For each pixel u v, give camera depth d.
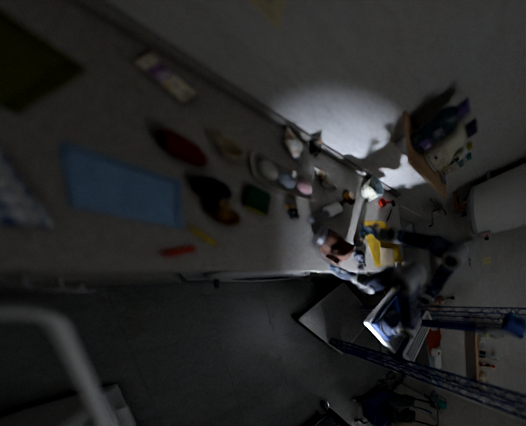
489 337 1.661
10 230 0.325
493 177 1.141
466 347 1.992
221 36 0.452
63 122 0.362
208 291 1.055
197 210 0.513
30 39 0.336
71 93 0.369
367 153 0.899
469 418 1.859
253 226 0.622
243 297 1.189
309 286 1.563
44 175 0.348
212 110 0.538
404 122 0.704
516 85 0.644
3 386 0.636
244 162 0.601
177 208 0.481
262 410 1.279
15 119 0.328
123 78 0.417
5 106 0.320
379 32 0.474
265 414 1.294
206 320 1.048
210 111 0.534
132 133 0.427
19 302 0.656
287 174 0.663
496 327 0.718
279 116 0.658
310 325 1.413
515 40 0.519
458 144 0.754
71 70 0.367
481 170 1.145
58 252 0.359
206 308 1.048
